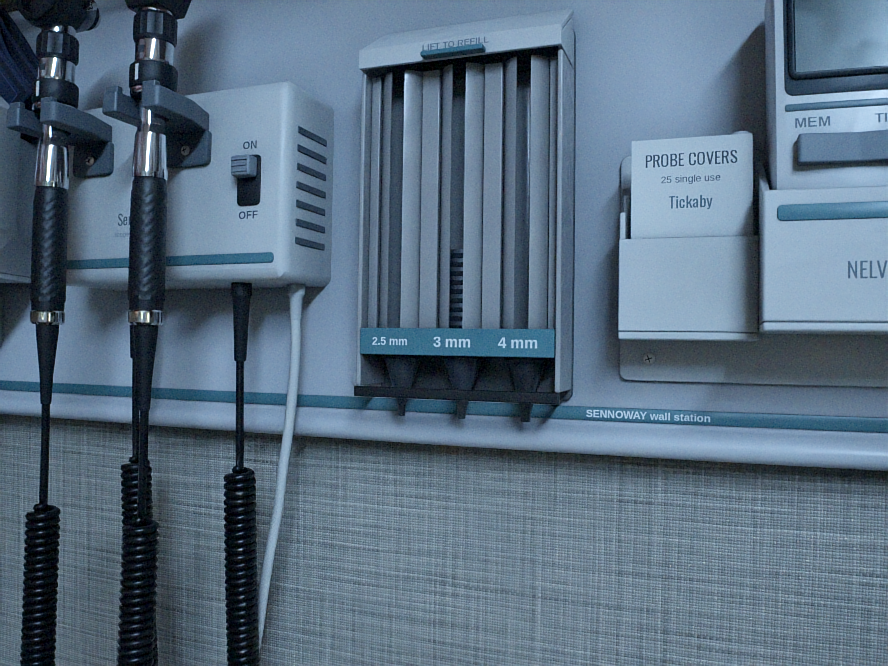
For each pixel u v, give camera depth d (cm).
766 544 40.3
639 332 36.7
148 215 41.0
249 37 50.3
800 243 31.7
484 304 41.0
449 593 46.6
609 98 41.8
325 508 49.8
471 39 40.3
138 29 41.1
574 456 44.1
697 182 36.2
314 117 45.5
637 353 40.5
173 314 52.0
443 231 41.6
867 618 38.4
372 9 47.1
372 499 48.6
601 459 43.5
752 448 38.0
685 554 41.7
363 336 42.4
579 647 43.7
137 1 41.0
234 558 44.4
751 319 34.9
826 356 37.2
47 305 43.7
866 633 38.4
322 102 46.6
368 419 45.9
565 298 39.8
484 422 43.6
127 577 40.6
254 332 49.6
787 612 39.8
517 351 39.3
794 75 32.2
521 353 39.2
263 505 51.5
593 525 43.6
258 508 51.6
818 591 39.3
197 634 53.3
